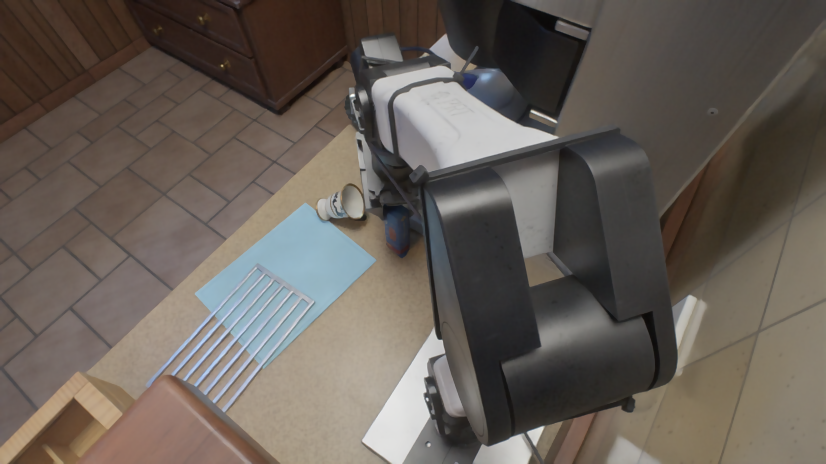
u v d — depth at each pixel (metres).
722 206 0.498
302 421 0.554
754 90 0.263
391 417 0.540
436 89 0.281
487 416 0.171
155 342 0.614
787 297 0.263
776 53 0.243
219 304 0.635
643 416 0.372
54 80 2.145
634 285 0.174
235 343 0.611
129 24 2.307
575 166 0.176
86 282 1.674
